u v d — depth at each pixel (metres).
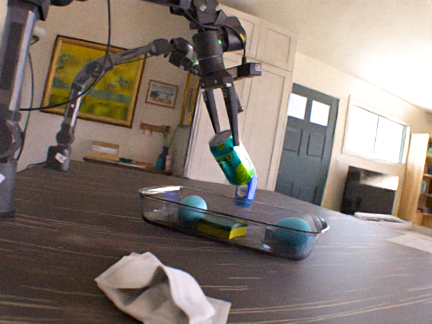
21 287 0.226
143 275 0.294
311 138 3.433
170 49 1.092
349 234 0.779
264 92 2.466
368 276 0.431
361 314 0.293
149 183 1.144
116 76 2.611
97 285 0.261
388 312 0.302
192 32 2.849
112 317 0.223
